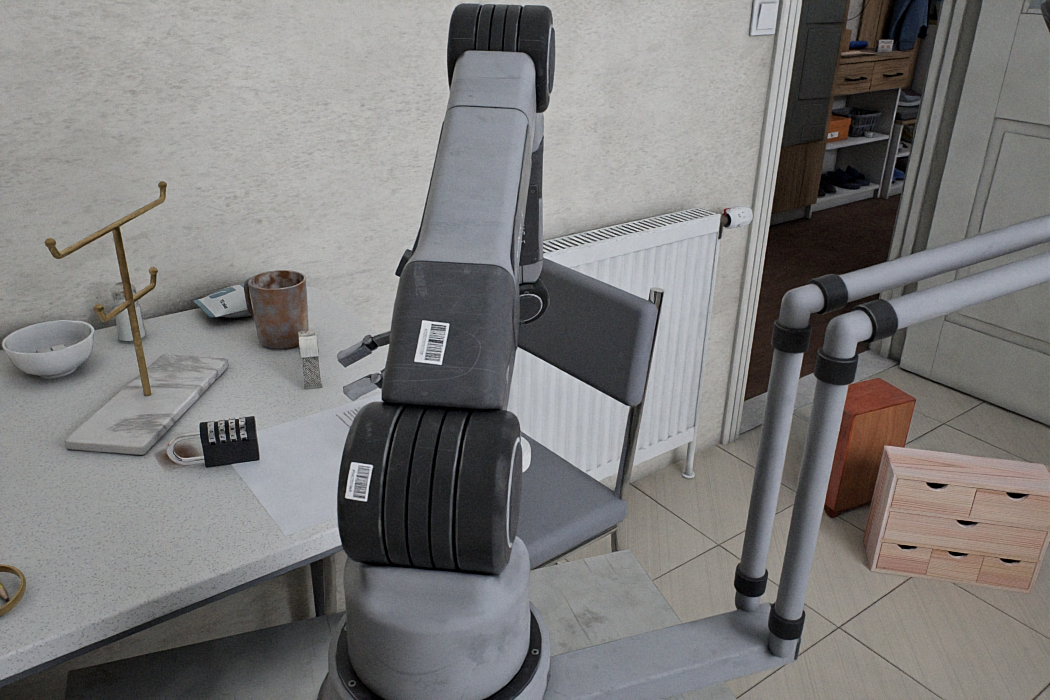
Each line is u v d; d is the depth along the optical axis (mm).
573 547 1331
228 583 806
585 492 1381
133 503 891
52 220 1214
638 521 2109
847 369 489
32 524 856
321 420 1052
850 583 1918
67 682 797
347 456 466
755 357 2968
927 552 1907
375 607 487
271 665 820
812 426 514
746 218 2015
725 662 584
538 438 1838
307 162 1410
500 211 557
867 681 1661
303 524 864
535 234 827
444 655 486
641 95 1798
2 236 1184
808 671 1681
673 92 1850
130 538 840
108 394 1102
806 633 1775
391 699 505
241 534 848
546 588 926
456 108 610
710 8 1828
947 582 1927
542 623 574
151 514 875
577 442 1927
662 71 1809
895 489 1858
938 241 2684
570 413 1876
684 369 2069
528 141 613
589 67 1690
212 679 803
